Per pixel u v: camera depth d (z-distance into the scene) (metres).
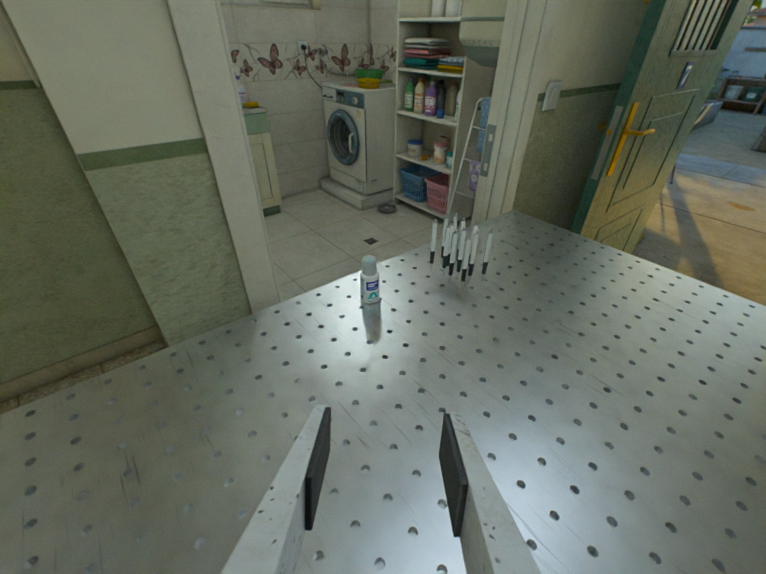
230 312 0.797
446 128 2.976
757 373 0.659
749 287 2.358
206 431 0.552
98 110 0.507
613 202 1.607
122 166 0.553
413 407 0.583
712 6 1.305
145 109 0.540
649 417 0.577
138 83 0.521
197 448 0.518
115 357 1.741
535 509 0.461
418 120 3.091
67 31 0.454
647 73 1.223
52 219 1.362
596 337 0.729
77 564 0.404
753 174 4.367
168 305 0.700
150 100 0.539
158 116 0.554
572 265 0.957
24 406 0.569
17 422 0.546
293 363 0.654
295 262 2.489
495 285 0.873
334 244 2.711
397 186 3.289
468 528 0.093
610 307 0.811
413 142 2.973
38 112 1.211
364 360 0.664
